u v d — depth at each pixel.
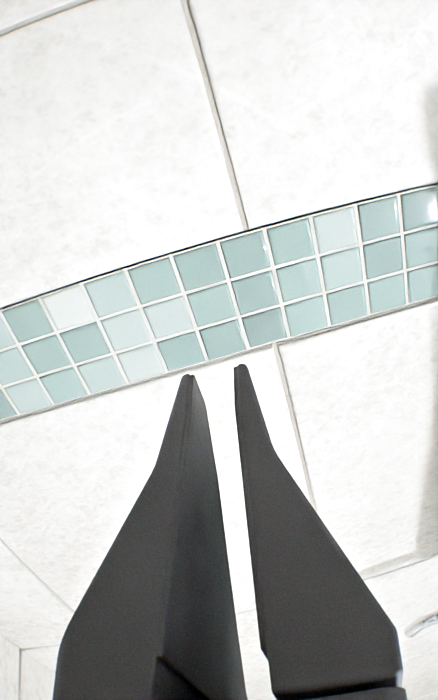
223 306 0.318
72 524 0.420
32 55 0.217
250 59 0.235
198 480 0.125
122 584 0.098
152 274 0.298
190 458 0.122
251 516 0.104
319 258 0.308
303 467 0.418
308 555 0.094
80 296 0.299
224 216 0.284
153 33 0.221
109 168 0.258
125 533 0.106
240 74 0.239
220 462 0.397
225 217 0.284
